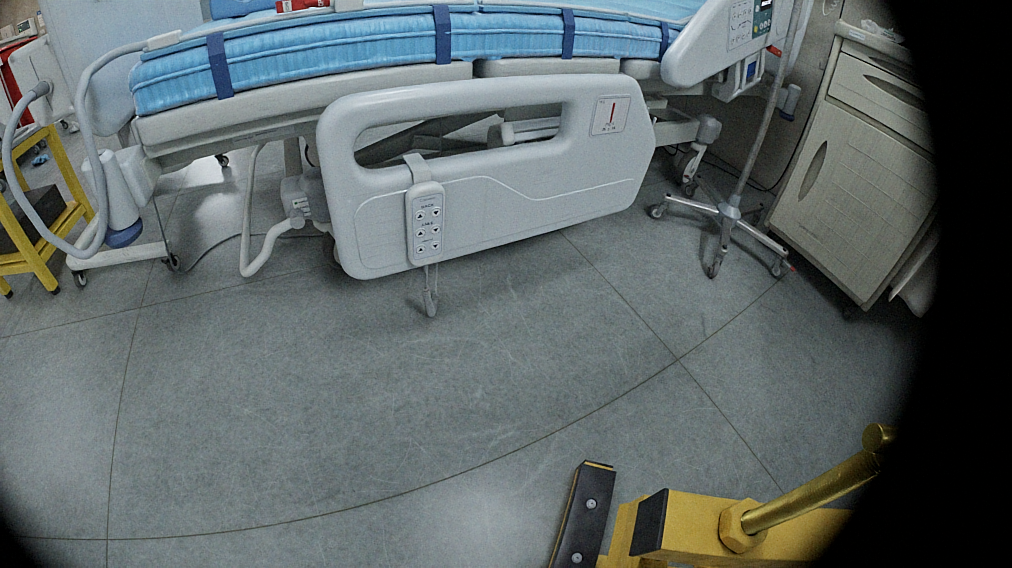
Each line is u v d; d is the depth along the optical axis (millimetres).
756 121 1233
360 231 579
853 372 534
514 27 571
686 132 1125
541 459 548
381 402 650
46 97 361
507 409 632
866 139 538
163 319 787
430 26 528
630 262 935
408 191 551
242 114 498
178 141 500
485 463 550
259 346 744
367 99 470
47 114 377
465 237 667
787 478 409
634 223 1075
